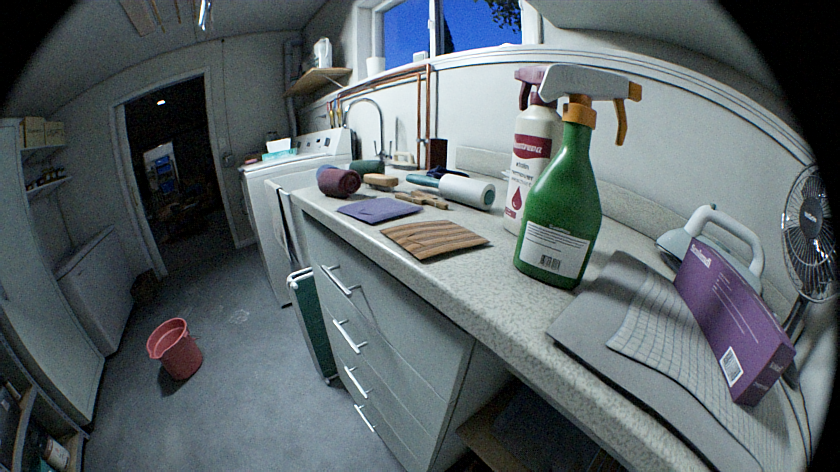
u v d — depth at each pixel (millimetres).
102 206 1251
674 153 280
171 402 996
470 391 374
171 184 6425
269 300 1731
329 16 1112
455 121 803
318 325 1041
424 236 309
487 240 306
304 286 929
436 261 272
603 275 236
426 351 349
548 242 214
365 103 1175
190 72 1167
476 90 662
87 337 893
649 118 291
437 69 716
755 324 60
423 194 474
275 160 1317
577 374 148
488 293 225
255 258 2291
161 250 2824
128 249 1661
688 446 79
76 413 573
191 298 1776
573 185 177
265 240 1345
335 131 1297
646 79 232
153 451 747
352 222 374
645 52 204
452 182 438
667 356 128
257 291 1827
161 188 6431
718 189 209
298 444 927
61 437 444
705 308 140
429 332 324
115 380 1016
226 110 1657
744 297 78
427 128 887
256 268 2125
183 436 860
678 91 177
